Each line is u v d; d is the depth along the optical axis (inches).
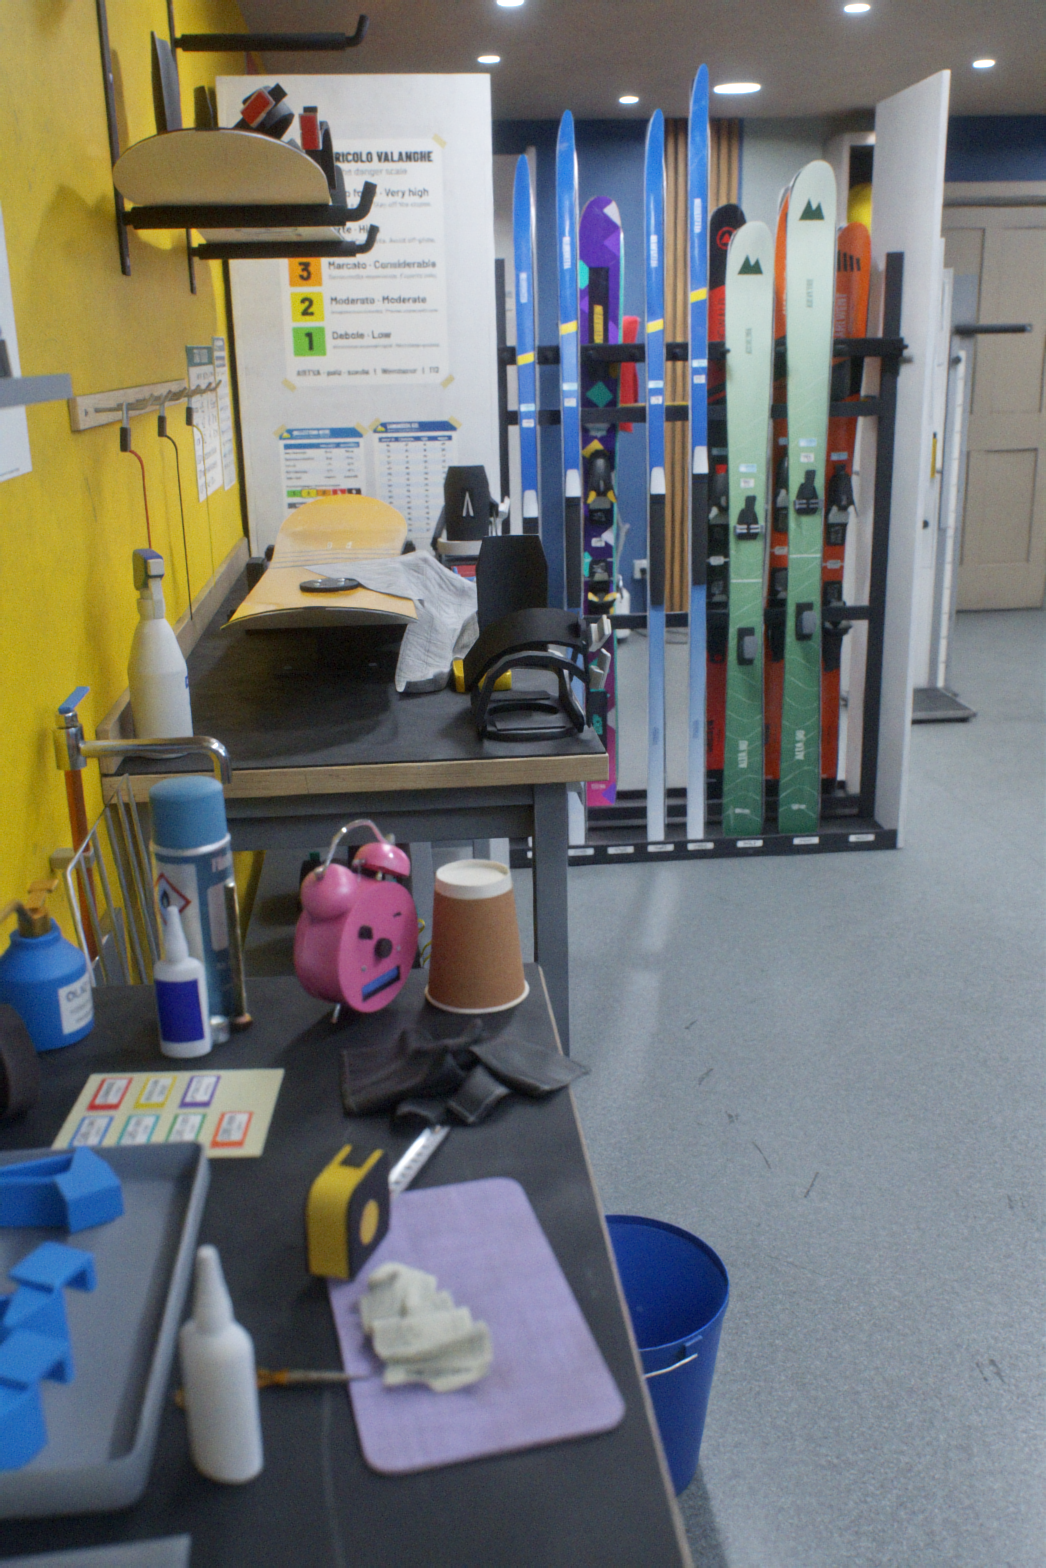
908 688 155.44
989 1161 99.90
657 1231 75.84
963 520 292.34
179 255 109.15
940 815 171.88
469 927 47.50
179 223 84.45
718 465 157.96
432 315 140.02
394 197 136.64
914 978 128.54
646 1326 76.94
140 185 76.53
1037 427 287.66
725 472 158.80
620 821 168.30
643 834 163.70
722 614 159.35
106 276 79.79
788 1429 75.80
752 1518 70.14
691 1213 94.71
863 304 154.85
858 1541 68.66
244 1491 28.18
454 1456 28.78
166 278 102.01
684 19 180.36
